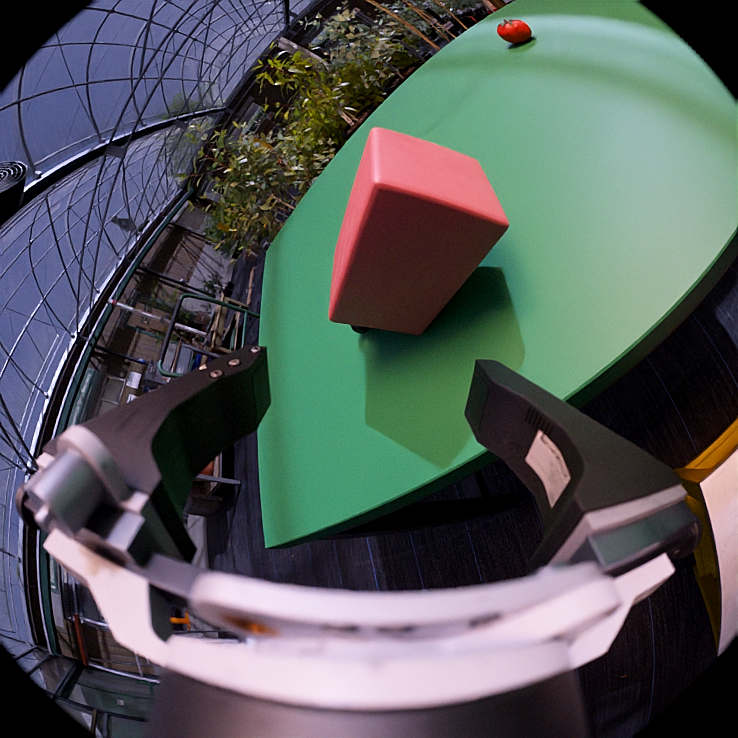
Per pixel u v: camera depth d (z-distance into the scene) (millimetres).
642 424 562
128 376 2787
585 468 55
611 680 266
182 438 73
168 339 1401
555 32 166
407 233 148
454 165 150
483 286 210
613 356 127
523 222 193
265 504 379
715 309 407
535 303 174
